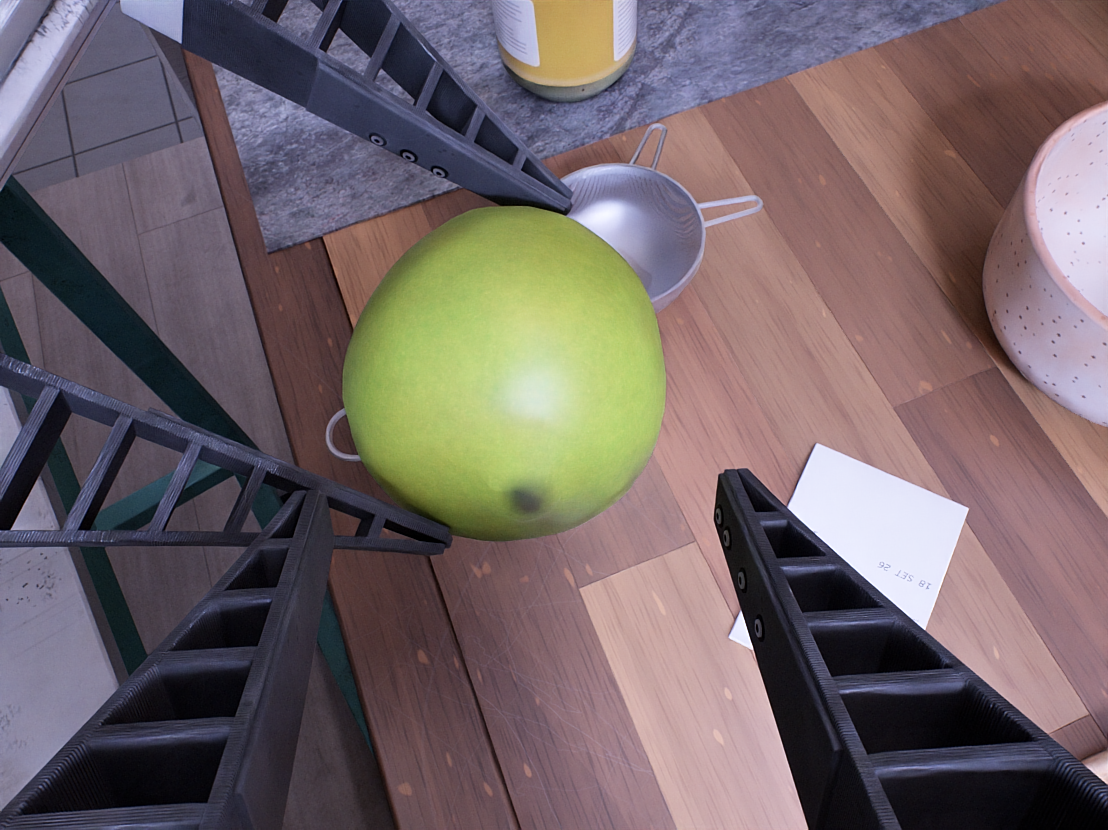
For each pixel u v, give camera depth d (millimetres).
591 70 405
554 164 420
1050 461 339
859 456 345
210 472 1129
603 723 306
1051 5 448
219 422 1055
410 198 413
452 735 307
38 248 743
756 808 291
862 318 372
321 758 1162
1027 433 345
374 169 423
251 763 98
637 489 344
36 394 153
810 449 347
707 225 362
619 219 394
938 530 327
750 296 381
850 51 439
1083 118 316
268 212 415
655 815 292
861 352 365
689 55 444
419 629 324
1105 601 314
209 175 1633
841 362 364
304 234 407
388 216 412
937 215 394
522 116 432
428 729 308
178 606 1267
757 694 307
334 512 347
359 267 400
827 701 103
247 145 435
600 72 408
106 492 156
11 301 1529
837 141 417
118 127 1702
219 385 1428
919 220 393
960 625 314
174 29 175
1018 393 353
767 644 123
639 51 448
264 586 133
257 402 1410
